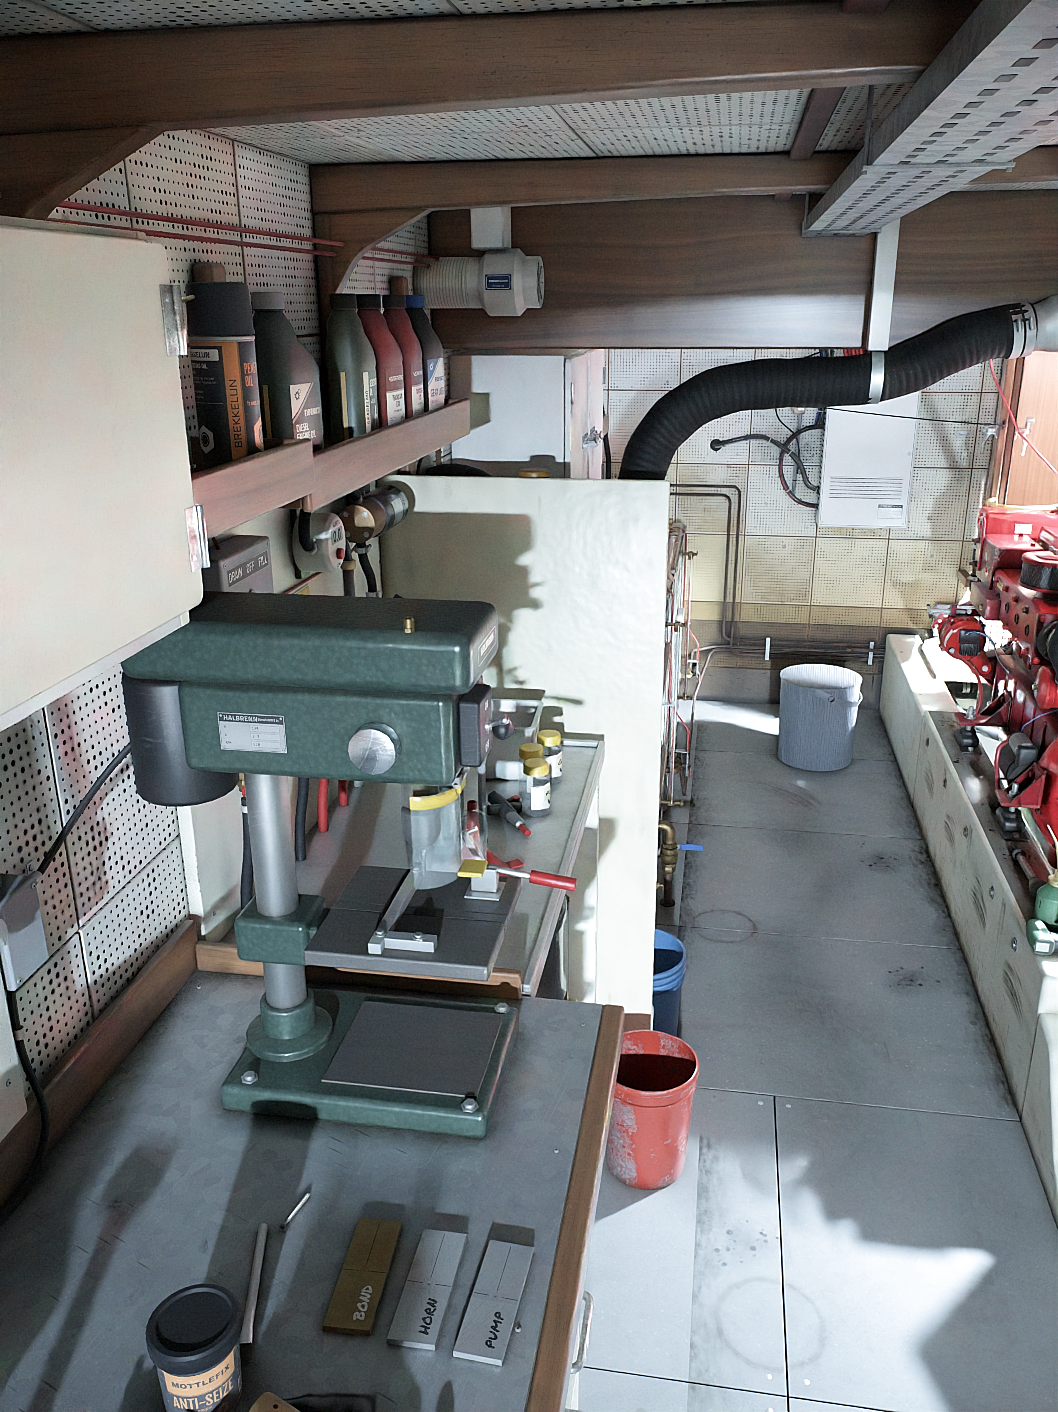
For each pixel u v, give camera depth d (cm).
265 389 128.8
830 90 112.2
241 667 108.0
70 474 72.0
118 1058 130.6
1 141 95.9
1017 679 351.2
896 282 237.2
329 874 174.7
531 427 273.9
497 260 234.6
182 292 141.0
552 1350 95.1
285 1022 126.7
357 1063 125.4
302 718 110.6
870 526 467.4
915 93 85.3
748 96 122.3
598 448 331.6
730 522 488.0
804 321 242.7
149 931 140.9
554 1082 127.8
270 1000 127.2
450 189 176.4
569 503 216.0
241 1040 135.4
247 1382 92.5
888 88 118.6
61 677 72.1
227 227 140.5
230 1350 87.2
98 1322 98.0
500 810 192.5
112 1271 103.1
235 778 120.9
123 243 76.8
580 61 86.1
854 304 239.9
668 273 244.0
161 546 84.1
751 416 473.5
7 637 66.5
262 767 113.2
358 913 122.0
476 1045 128.3
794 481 476.9
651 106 128.2
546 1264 103.6
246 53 89.8
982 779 336.6
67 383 71.1
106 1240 106.6
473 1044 128.5
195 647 108.1
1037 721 325.2
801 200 235.0
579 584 221.1
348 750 108.7
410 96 88.9
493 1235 106.9
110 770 120.3
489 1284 100.8
